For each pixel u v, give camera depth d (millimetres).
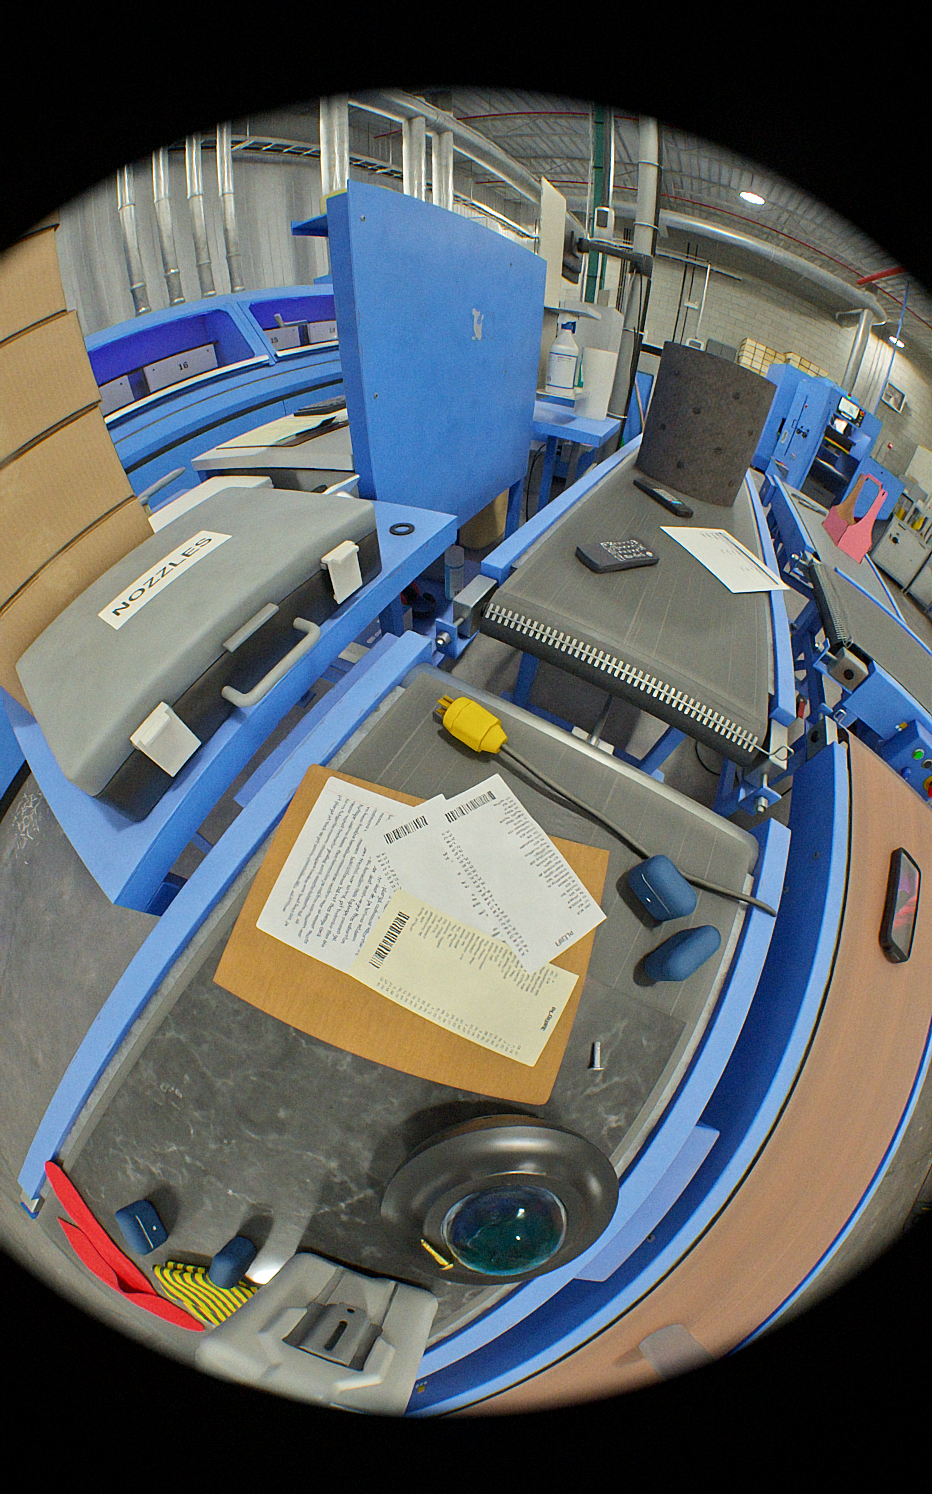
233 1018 235
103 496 299
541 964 259
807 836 417
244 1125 186
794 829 460
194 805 308
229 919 279
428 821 320
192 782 300
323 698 414
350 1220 145
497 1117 166
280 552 314
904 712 420
